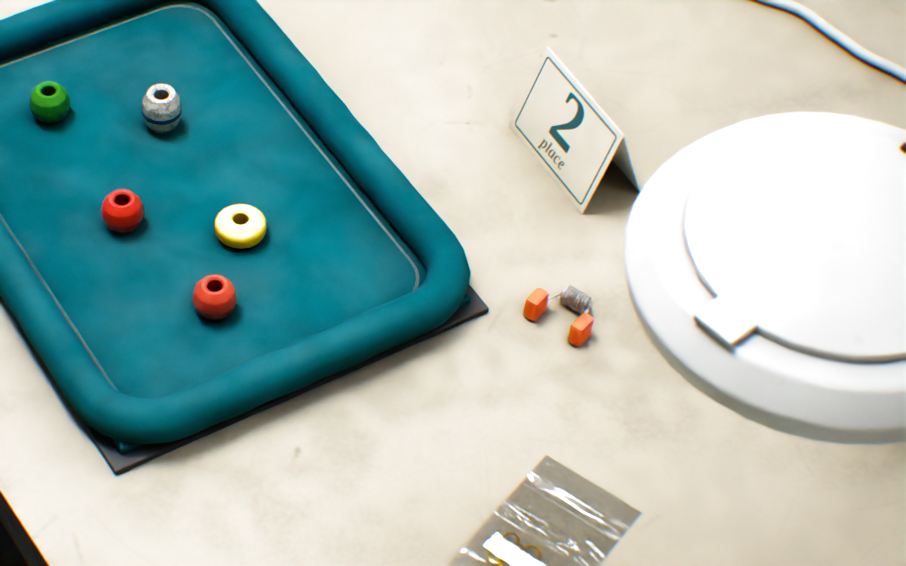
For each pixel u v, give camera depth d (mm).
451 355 1024
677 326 691
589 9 1192
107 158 1097
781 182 721
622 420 999
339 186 1086
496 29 1180
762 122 746
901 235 705
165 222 1068
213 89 1132
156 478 973
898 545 955
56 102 1101
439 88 1148
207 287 1021
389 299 1036
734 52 1171
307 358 992
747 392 677
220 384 979
